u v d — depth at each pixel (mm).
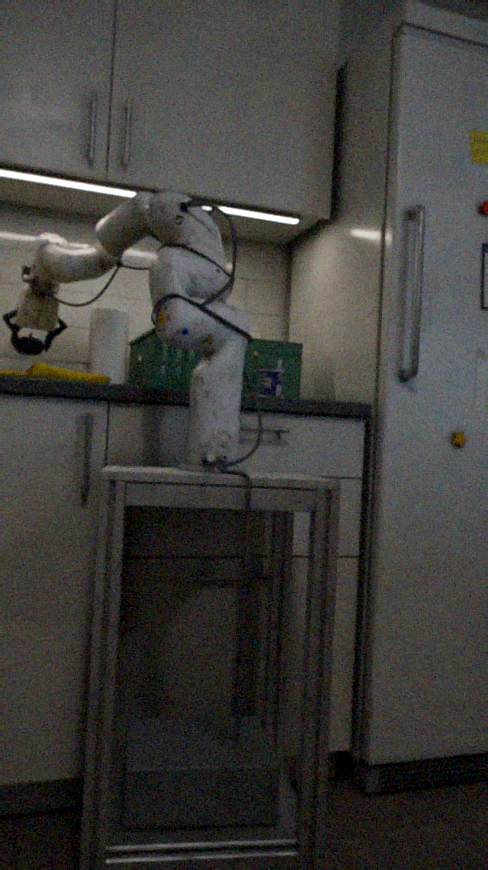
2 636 1402
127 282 2078
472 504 1705
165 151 1762
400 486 1640
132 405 1487
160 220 1405
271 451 1590
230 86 1818
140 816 1178
